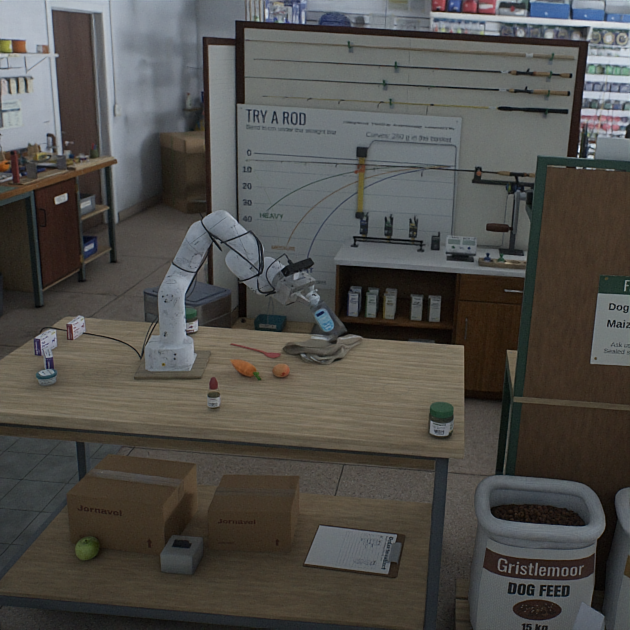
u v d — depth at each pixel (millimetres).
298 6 8640
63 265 5286
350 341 2560
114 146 7263
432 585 2136
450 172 4130
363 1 9066
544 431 2353
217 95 3784
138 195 7899
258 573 2369
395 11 9079
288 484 2590
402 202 4191
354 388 2269
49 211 5052
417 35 3947
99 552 2422
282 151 4147
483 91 4014
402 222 4224
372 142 4106
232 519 2434
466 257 3988
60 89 6403
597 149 2122
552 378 2301
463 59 3973
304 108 4074
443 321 4007
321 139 4117
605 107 9169
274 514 2435
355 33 3961
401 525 2651
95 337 2533
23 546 2450
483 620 2160
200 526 2581
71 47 6534
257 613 2204
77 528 2434
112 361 2356
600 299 2219
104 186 7266
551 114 4028
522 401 2325
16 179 4710
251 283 2258
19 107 5637
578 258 2190
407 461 2150
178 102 8839
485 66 3977
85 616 2405
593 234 2167
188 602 2230
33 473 3154
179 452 3387
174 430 1994
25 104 5722
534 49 3939
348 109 4079
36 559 2373
